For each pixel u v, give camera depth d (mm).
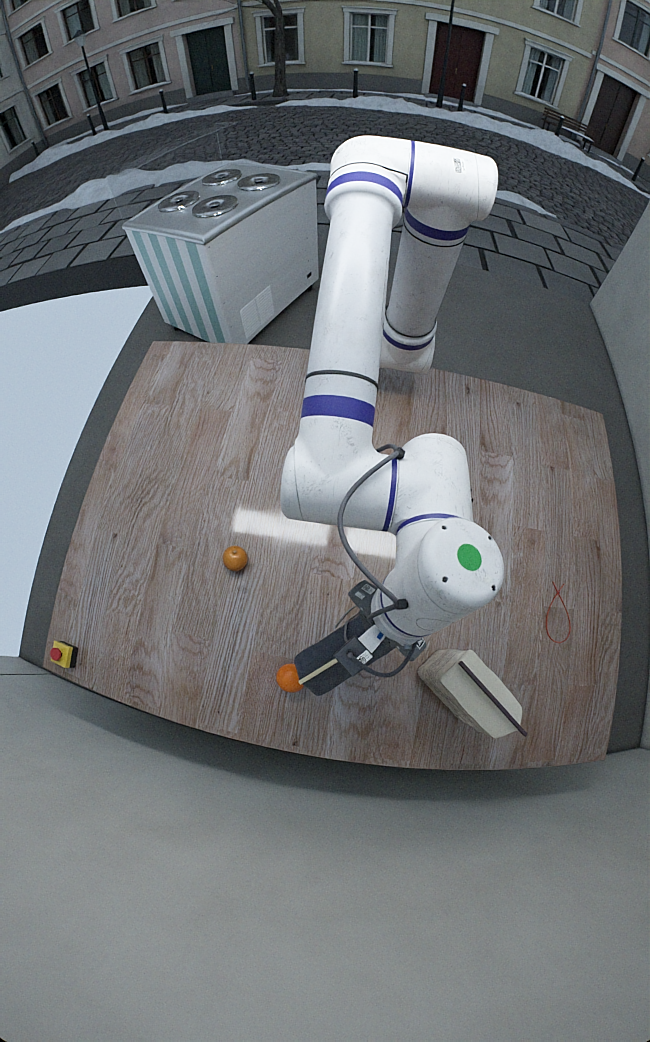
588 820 720
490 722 677
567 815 794
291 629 1004
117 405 2116
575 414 1240
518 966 217
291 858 622
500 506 1117
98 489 1146
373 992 213
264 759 1317
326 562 1065
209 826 698
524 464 1166
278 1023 139
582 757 840
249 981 220
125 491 1142
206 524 1103
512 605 1015
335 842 726
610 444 2017
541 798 979
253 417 1224
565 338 2322
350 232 442
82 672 946
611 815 707
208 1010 141
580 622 988
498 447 1186
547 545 1073
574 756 844
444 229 541
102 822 551
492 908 409
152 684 945
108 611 1012
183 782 920
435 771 1379
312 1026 138
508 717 647
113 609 1015
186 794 844
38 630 1651
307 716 924
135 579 1047
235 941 310
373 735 905
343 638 743
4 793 459
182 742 1286
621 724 1450
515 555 1064
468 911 413
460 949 299
